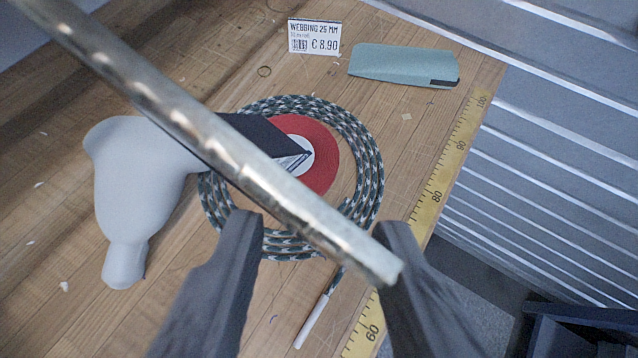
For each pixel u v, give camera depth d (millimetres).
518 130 572
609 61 396
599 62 404
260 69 436
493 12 427
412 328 61
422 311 60
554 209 699
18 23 409
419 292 65
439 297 63
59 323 286
